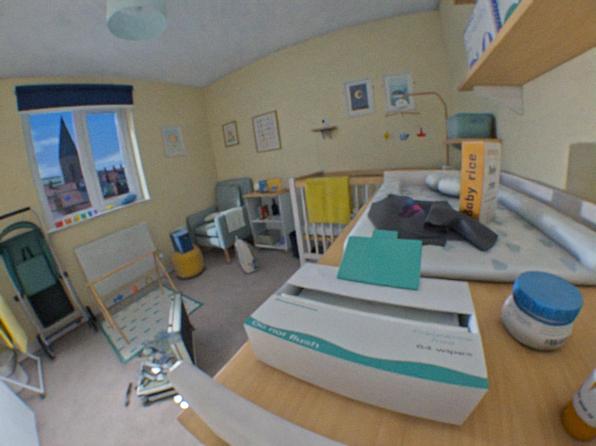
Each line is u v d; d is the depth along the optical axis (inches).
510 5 7.93
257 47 71.11
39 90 37.47
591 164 8.97
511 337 5.86
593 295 5.57
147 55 55.60
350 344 5.49
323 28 62.06
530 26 6.73
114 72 57.25
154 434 26.55
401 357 4.74
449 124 35.38
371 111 71.05
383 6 48.02
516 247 9.95
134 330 55.07
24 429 14.91
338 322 6.41
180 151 95.39
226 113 101.11
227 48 67.31
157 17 29.50
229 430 2.75
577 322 4.94
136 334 53.37
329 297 8.88
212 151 114.05
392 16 53.19
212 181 116.15
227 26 53.07
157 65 64.73
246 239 125.29
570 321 4.18
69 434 21.47
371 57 63.31
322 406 5.47
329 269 9.66
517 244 10.23
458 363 4.08
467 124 29.42
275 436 2.46
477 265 9.37
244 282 79.71
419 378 4.06
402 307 7.51
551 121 13.36
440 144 64.16
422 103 61.97
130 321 59.30
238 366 7.25
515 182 20.91
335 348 5.44
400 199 19.08
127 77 64.76
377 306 7.85
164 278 88.74
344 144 80.69
